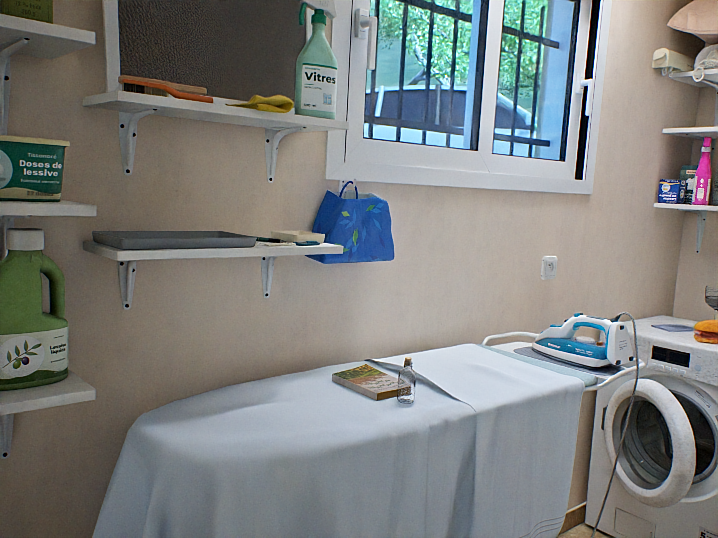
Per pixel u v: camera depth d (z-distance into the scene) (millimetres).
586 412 2732
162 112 1346
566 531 2726
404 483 1340
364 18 1707
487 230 2172
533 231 2336
